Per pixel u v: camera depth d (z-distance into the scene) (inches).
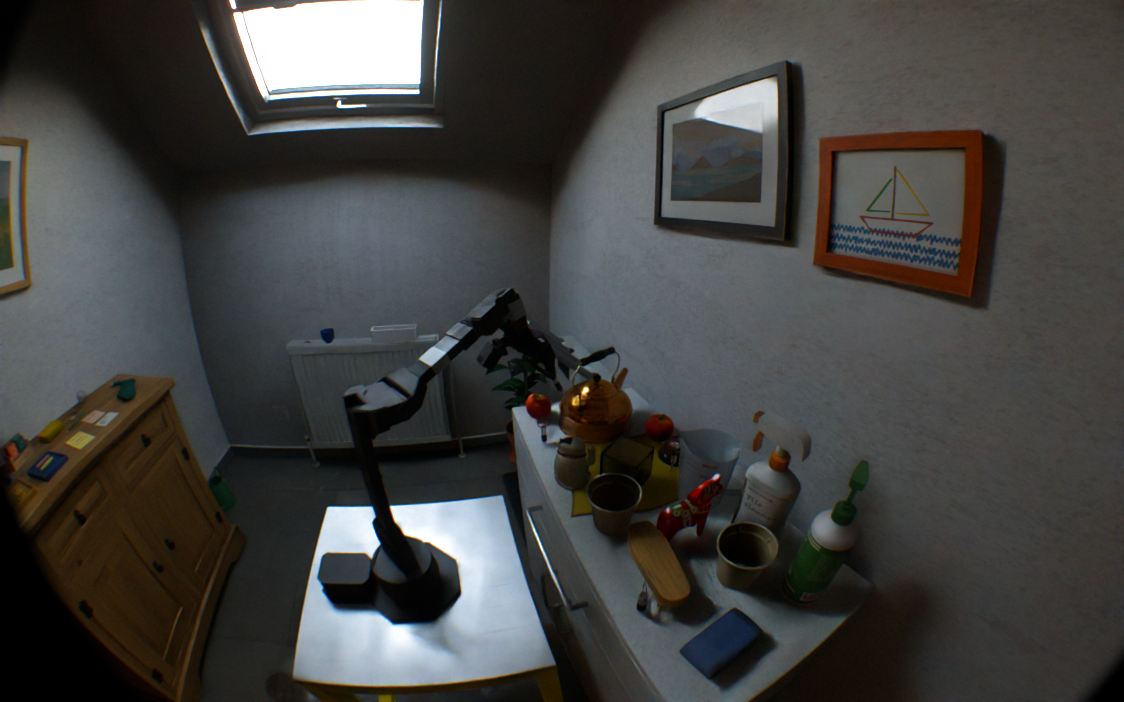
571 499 23.47
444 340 23.07
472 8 35.72
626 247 44.01
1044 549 5.32
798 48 19.75
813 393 20.66
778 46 21.24
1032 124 7.99
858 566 15.14
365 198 56.88
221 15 21.53
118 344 20.07
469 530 26.11
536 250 73.53
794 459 16.47
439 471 63.36
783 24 20.41
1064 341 7.22
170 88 22.72
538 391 79.06
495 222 68.85
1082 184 6.21
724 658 10.30
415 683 10.84
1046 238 8.14
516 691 22.87
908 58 13.16
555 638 31.59
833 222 18.87
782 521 16.85
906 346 15.03
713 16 26.76
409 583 16.89
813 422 20.46
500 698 21.49
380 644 12.84
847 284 18.60
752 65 23.79
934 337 13.56
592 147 52.61
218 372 45.30
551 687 15.14
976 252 11.08
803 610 12.84
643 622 13.48
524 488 34.23
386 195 58.61
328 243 54.88
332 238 55.11
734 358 27.69
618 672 13.42
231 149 39.15
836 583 14.11
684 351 33.90
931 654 7.94
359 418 16.26
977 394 11.06
